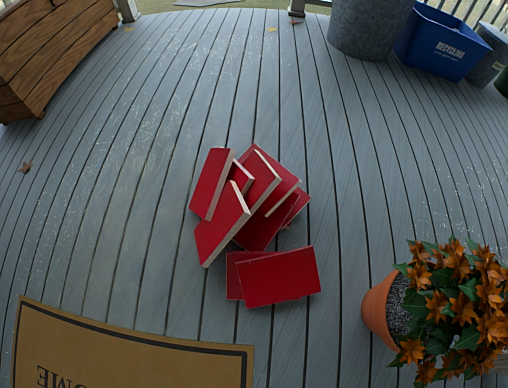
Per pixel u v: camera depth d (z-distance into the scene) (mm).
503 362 317
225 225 461
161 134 727
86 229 575
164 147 702
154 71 902
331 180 649
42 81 733
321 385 412
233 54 949
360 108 795
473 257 224
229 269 495
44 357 396
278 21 1143
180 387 405
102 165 675
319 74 885
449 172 673
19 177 658
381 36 821
